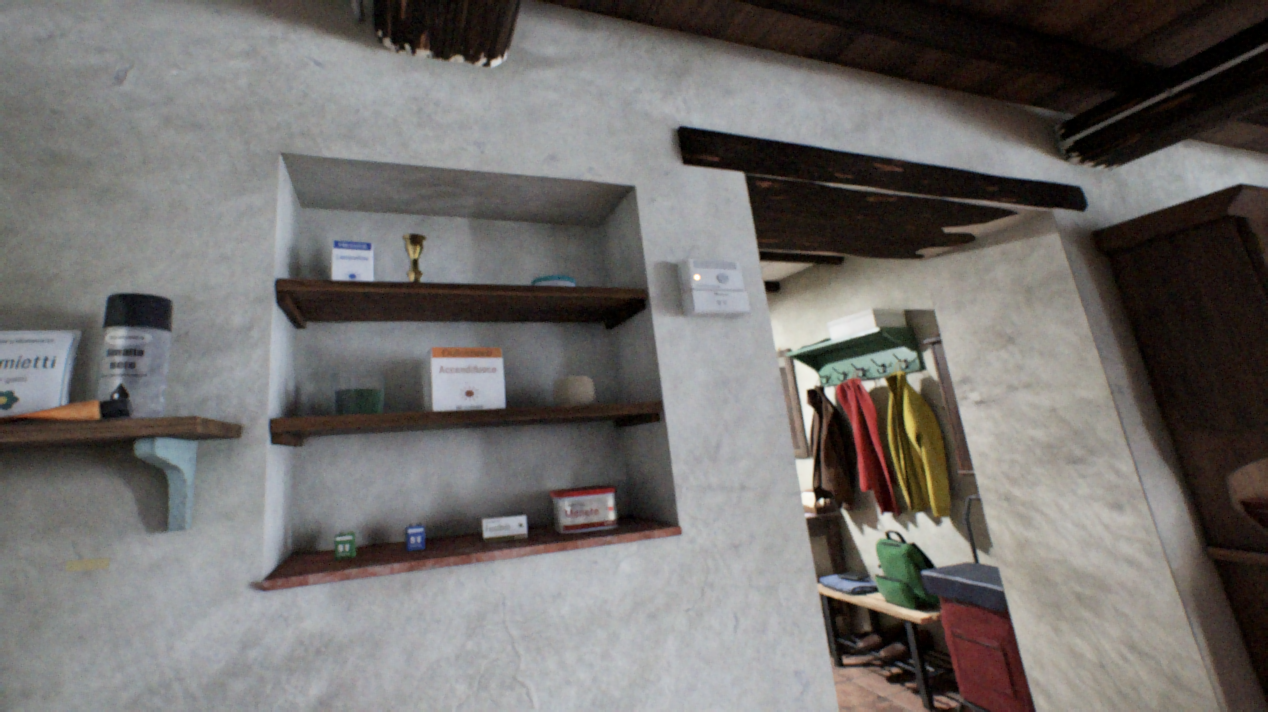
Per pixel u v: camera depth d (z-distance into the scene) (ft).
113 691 2.212
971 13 4.269
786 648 3.209
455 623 2.674
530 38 3.739
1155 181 6.070
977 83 5.169
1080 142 5.441
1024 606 5.543
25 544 2.239
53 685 2.162
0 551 2.210
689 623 3.055
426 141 3.288
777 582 3.297
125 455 2.420
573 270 4.194
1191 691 4.401
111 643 2.246
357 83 3.238
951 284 6.252
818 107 4.533
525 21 3.764
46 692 2.151
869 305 9.340
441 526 3.426
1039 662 5.416
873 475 8.916
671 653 2.979
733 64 4.326
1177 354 4.867
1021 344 5.547
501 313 3.645
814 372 10.603
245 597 2.428
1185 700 4.435
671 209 3.756
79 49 2.792
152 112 2.826
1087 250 5.290
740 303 3.561
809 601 3.336
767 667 3.141
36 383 2.132
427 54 3.399
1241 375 4.506
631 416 3.646
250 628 2.405
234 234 2.805
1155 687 4.600
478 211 3.922
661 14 4.044
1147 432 4.858
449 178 3.420
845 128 4.576
